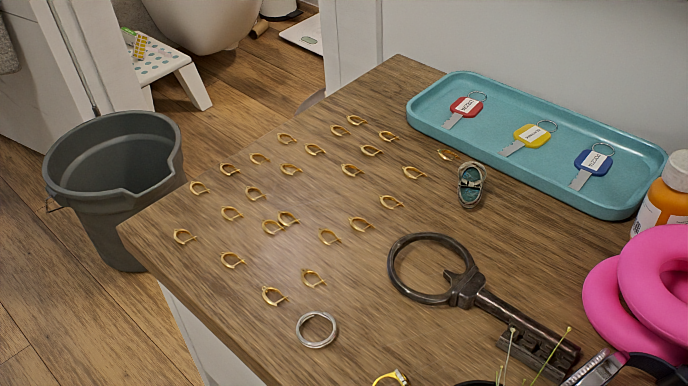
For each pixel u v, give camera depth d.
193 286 0.373
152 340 1.301
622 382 0.309
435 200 0.420
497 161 0.432
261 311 0.356
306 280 0.367
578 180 0.418
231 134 1.864
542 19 0.462
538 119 0.480
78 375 1.245
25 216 1.627
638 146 0.438
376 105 0.514
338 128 0.490
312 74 2.112
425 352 0.329
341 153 0.466
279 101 1.992
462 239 0.391
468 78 0.521
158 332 1.316
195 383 1.217
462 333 0.337
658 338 0.305
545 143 0.456
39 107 1.577
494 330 0.337
